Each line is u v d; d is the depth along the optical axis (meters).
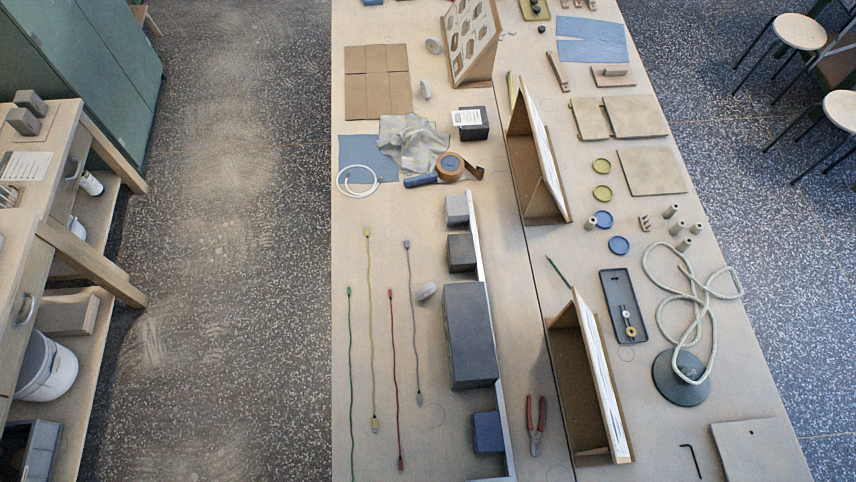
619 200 1.826
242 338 2.368
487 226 1.767
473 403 1.477
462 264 1.615
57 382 1.966
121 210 2.699
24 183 1.951
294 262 2.562
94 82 2.329
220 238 2.623
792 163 2.905
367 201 1.811
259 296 2.470
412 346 1.557
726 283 1.672
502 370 1.525
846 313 2.460
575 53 2.188
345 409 1.465
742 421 1.438
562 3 2.335
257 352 2.336
